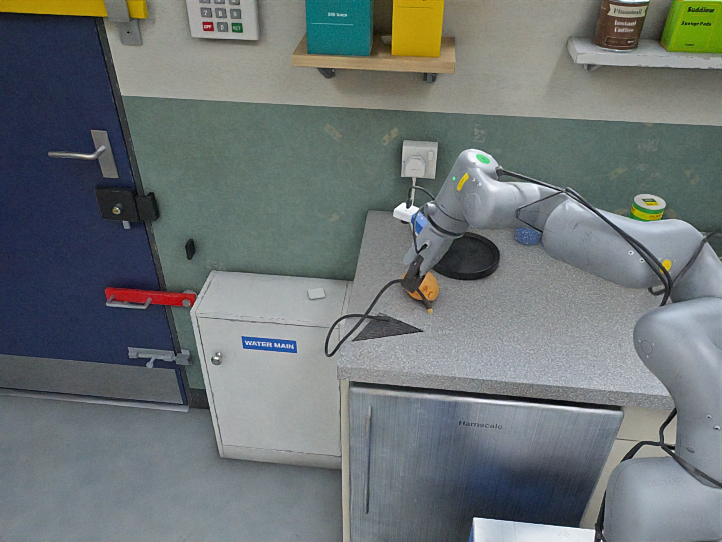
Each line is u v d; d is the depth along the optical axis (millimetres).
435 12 1222
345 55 1279
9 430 2206
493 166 1007
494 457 1325
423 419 1278
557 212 850
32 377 2288
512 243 1564
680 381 688
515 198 963
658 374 716
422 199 1653
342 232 1746
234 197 1717
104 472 2068
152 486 2027
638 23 1248
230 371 1850
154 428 2216
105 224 1825
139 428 2216
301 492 2012
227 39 1456
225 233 1795
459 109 1493
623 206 1599
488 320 1325
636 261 746
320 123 1556
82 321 2083
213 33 1421
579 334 1292
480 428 1275
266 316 1709
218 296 1778
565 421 1233
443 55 1284
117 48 1500
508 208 955
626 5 1225
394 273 1458
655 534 691
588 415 1215
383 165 1606
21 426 2220
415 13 1228
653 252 744
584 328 1307
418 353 1243
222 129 1597
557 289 1414
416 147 1525
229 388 1897
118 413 2270
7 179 1769
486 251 1506
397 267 1477
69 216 1823
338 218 1720
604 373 1203
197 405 2281
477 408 1240
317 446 2020
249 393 1900
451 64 1253
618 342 1274
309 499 1992
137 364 2182
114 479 2047
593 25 1347
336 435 1975
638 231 759
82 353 2180
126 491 2012
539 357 1237
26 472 2067
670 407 1176
